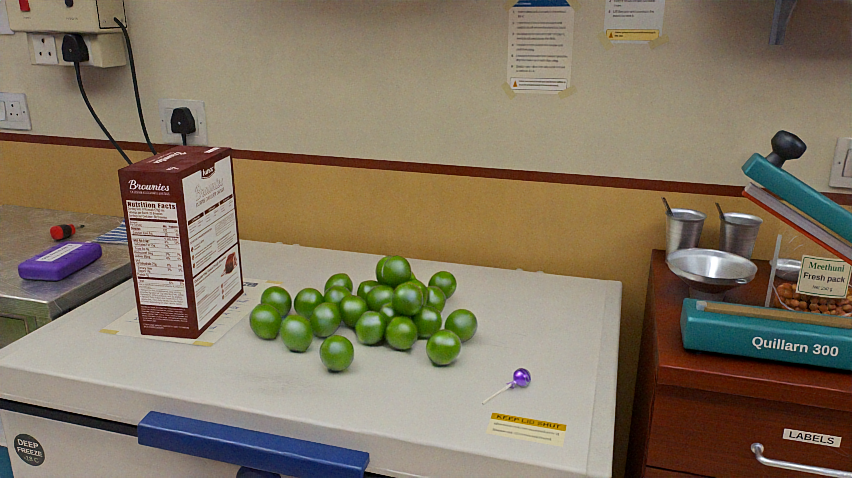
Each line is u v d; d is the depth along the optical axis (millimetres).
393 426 907
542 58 1343
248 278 1382
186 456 1011
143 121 1597
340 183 1553
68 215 1746
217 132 1602
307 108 1519
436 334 1043
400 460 895
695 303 1008
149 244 1087
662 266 1301
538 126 1388
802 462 953
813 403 903
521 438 883
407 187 1509
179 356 1080
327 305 1132
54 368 1042
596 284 1370
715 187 1328
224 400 963
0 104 1745
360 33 1432
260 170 1601
